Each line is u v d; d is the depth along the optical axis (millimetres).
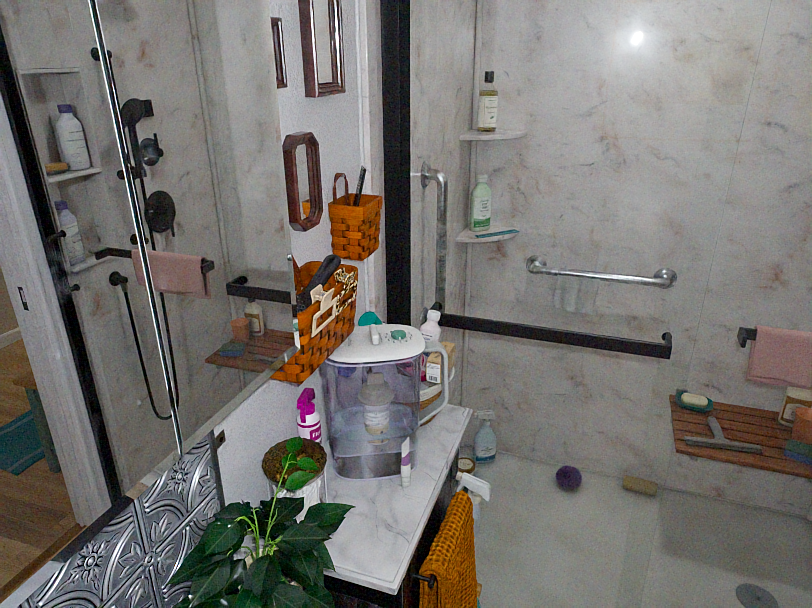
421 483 1129
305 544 783
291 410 1106
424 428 1291
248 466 986
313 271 1092
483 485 1257
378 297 1409
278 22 866
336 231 1147
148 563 778
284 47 929
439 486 1132
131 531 739
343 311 1029
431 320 1324
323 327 943
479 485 1257
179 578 740
